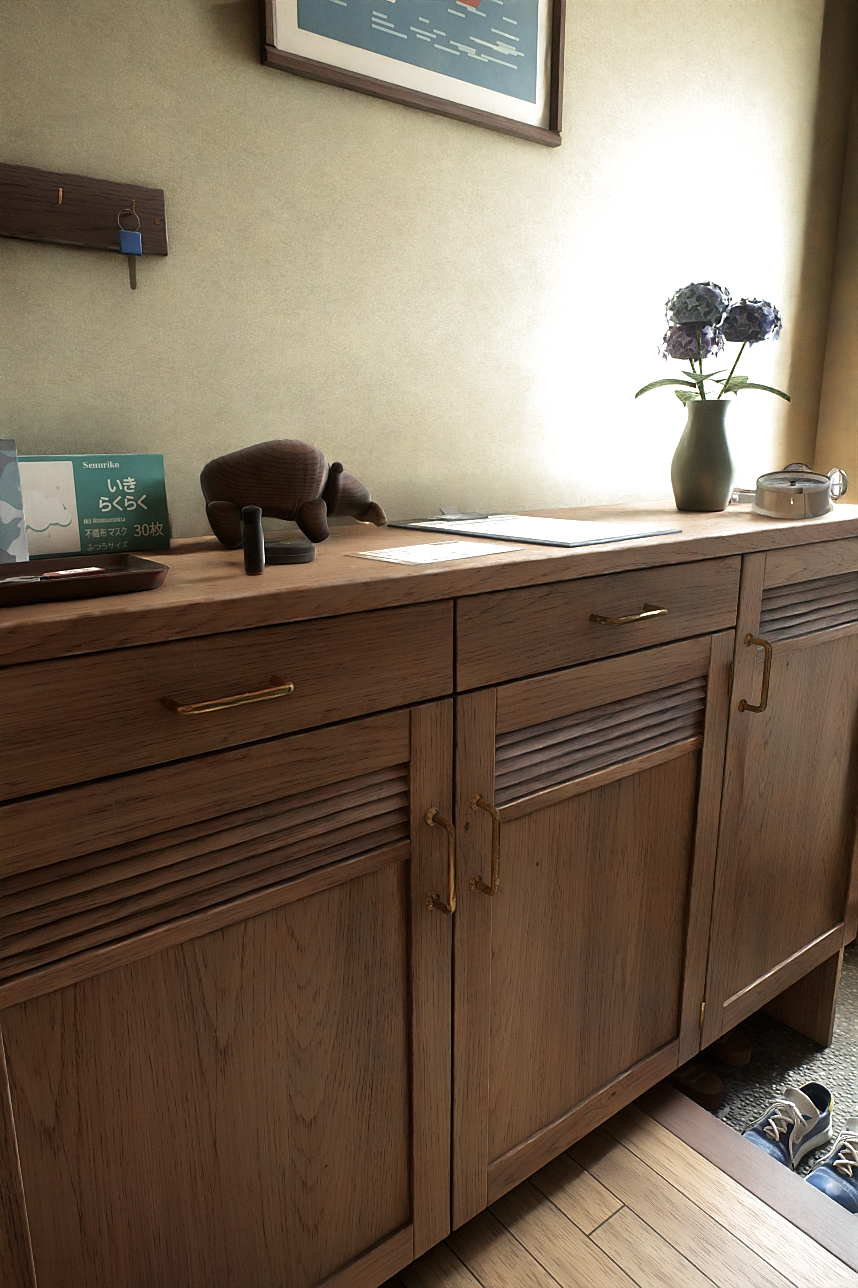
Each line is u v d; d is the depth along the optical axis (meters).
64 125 0.893
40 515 0.863
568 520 1.197
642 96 1.396
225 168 1.003
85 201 0.907
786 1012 1.728
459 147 1.197
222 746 0.703
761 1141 1.390
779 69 1.600
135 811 0.667
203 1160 0.778
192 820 0.699
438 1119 0.959
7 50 0.850
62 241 0.901
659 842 1.143
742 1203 1.130
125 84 0.921
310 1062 0.835
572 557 0.907
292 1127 0.837
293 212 1.065
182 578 0.751
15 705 0.597
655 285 1.500
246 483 0.933
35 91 0.871
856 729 1.451
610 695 1.008
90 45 0.894
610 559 0.946
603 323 1.438
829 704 1.372
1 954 0.628
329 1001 0.836
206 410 1.044
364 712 0.787
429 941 0.897
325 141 1.074
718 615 1.116
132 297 0.966
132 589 0.680
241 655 0.698
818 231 1.778
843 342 1.847
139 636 0.632
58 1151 0.688
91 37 0.893
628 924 1.134
